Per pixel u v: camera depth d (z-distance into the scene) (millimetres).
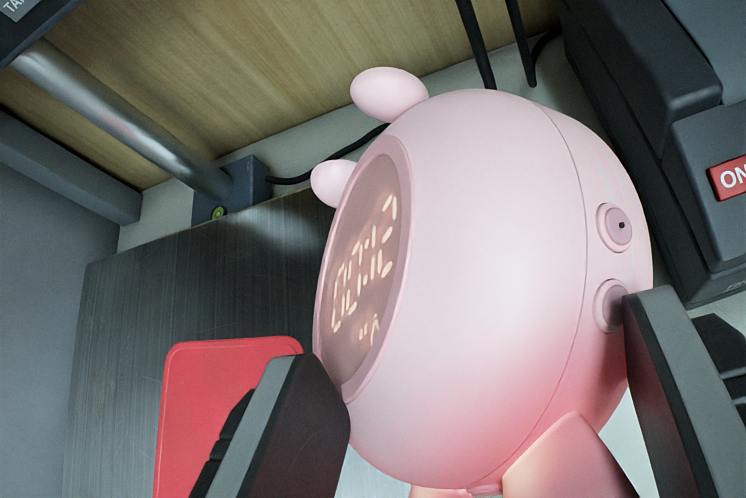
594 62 311
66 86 316
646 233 72
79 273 555
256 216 400
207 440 326
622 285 65
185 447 332
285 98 503
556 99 396
